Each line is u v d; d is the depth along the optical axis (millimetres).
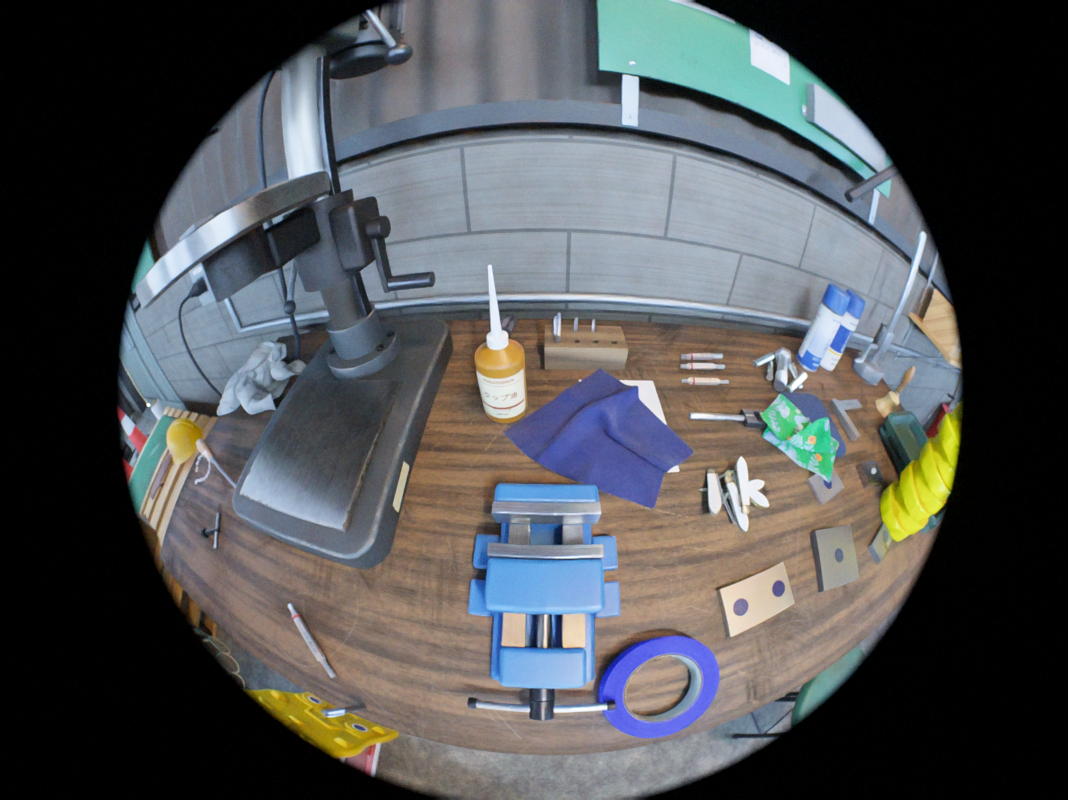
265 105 268
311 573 259
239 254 162
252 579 225
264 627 181
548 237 585
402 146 493
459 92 412
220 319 671
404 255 606
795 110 260
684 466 381
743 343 592
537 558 247
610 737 144
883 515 245
